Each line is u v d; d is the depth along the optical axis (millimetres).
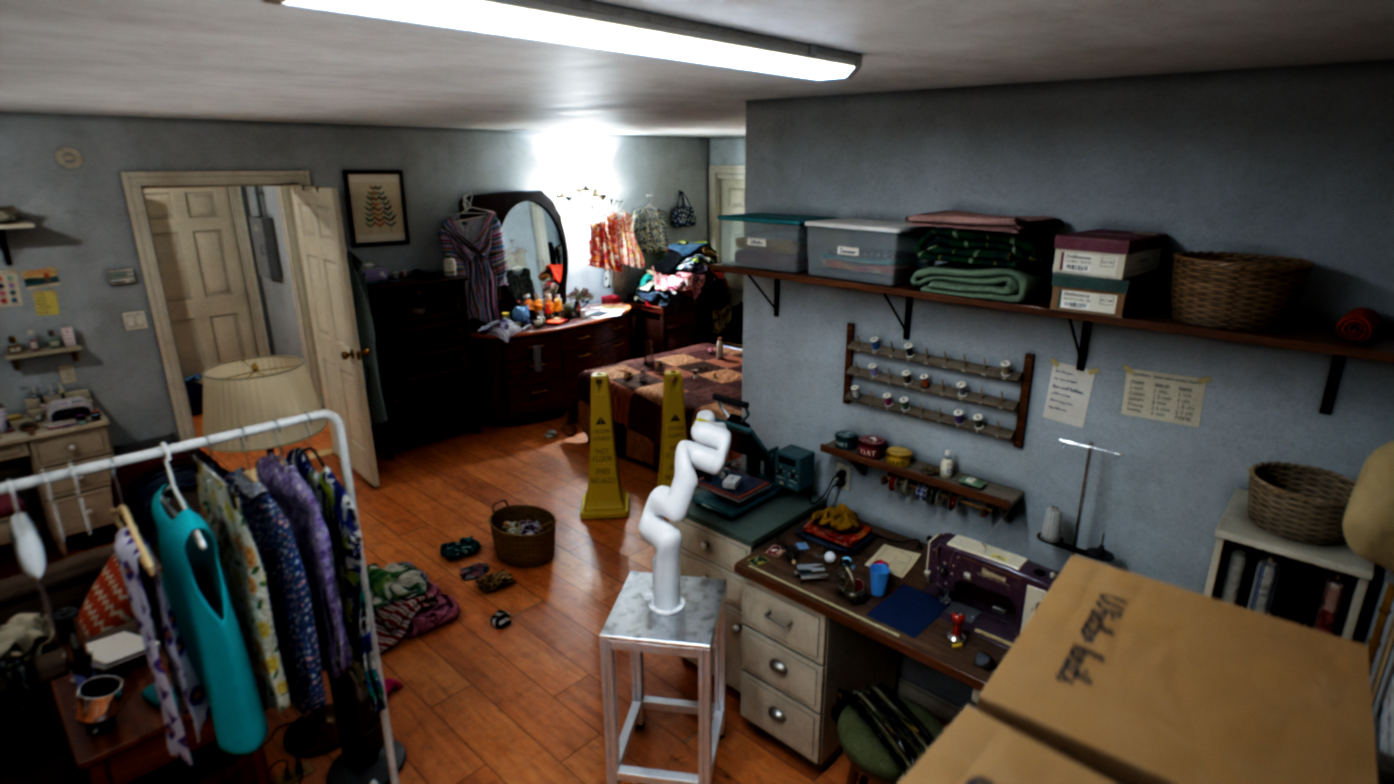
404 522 4592
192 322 6610
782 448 3063
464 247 5892
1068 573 833
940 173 2523
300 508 1922
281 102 3205
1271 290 1774
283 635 1994
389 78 2222
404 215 5685
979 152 2419
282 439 2426
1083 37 1433
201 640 1734
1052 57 1711
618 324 6841
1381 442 1888
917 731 2251
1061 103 2223
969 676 2130
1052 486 2493
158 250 6320
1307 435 1989
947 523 2797
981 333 2546
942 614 2415
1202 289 1853
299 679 1925
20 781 2356
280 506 2027
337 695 2571
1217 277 1818
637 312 7454
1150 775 562
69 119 4173
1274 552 1792
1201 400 2140
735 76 2130
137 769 2136
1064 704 632
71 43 1563
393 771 2355
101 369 4501
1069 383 2381
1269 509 1838
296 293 6336
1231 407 2094
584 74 2095
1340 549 1774
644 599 2541
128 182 4408
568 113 3893
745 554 2838
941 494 2700
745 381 3348
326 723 2902
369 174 5440
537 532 4170
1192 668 678
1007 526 2634
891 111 2595
